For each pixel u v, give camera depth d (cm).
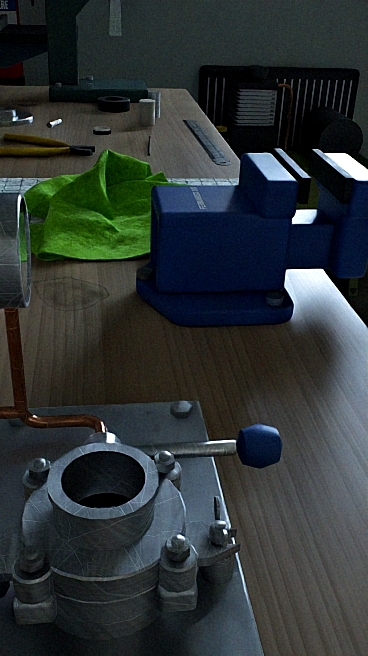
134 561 28.2
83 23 247.2
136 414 44.9
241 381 51.1
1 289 34.1
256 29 256.0
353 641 31.7
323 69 255.5
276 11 253.7
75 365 52.2
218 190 62.3
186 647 29.8
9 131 119.9
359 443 45.0
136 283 63.3
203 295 60.4
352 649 31.4
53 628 30.4
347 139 243.4
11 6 228.3
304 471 42.3
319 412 47.9
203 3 249.1
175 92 162.0
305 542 37.1
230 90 246.6
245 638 30.3
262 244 58.7
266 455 36.3
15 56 181.1
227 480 41.3
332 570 35.4
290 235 60.9
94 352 54.0
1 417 41.3
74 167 101.1
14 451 41.1
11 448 41.3
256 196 57.7
